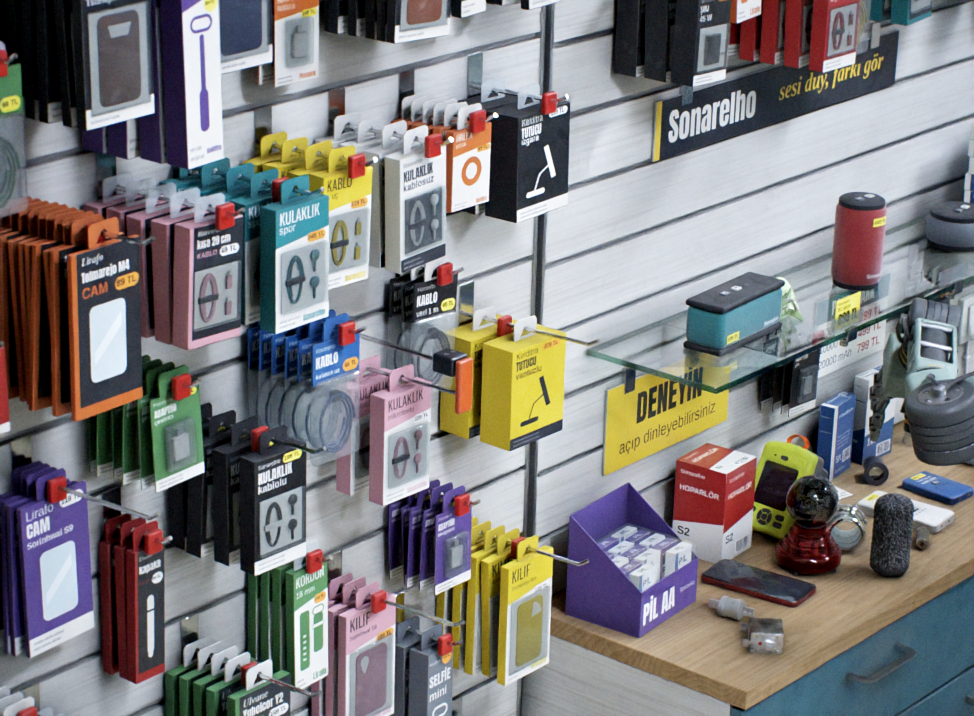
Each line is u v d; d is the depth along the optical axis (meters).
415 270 3.260
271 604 3.199
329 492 3.294
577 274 3.585
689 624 3.664
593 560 3.628
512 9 3.335
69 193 2.832
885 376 3.880
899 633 3.789
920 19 3.819
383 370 3.242
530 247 3.488
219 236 2.782
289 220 2.834
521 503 3.617
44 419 2.887
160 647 3.033
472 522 3.517
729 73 3.747
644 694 3.598
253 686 3.090
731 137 3.799
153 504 3.054
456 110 3.169
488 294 3.443
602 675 3.640
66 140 2.810
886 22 4.060
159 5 2.706
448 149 3.148
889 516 3.785
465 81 3.299
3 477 2.861
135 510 3.033
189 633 3.155
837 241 3.896
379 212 3.071
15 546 2.847
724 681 3.506
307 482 3.256
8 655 2.934
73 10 2.570
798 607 3.725
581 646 3.652
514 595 3.442
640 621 3.612
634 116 3.595
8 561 2.853
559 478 3.673
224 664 3.156
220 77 2.744
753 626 3.597
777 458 3.941
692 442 3.915
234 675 3.114
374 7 3.001
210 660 3.169
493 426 3.363
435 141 3.036
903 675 3.832
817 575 3.827
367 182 2.996
